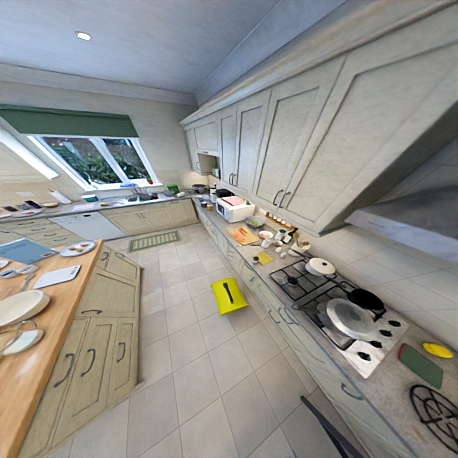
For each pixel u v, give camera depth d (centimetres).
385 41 30.0
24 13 64.2
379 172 39.3
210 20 65.9
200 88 143.2
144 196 233.6
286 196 74.4
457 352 59.3
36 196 182.8
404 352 58.3
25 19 67.3
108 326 91.9
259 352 114.3
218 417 86.7
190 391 95.6
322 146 49.8
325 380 80.3
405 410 45.9
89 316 81.7
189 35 75.2
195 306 146.0
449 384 51.1
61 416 52.6
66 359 62.1
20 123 133.3
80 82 128.5
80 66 107.8
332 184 52.2
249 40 76.9
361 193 46.2
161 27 70.4
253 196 103.5
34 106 129.8
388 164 37.2
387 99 33.3
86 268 95.5
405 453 47.9
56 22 68.7
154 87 144.9
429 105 28.7
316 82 43.2
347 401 68.3
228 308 115.0
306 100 48.1
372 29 30.4
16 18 66.9
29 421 44.2
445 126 32.3
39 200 187.5
